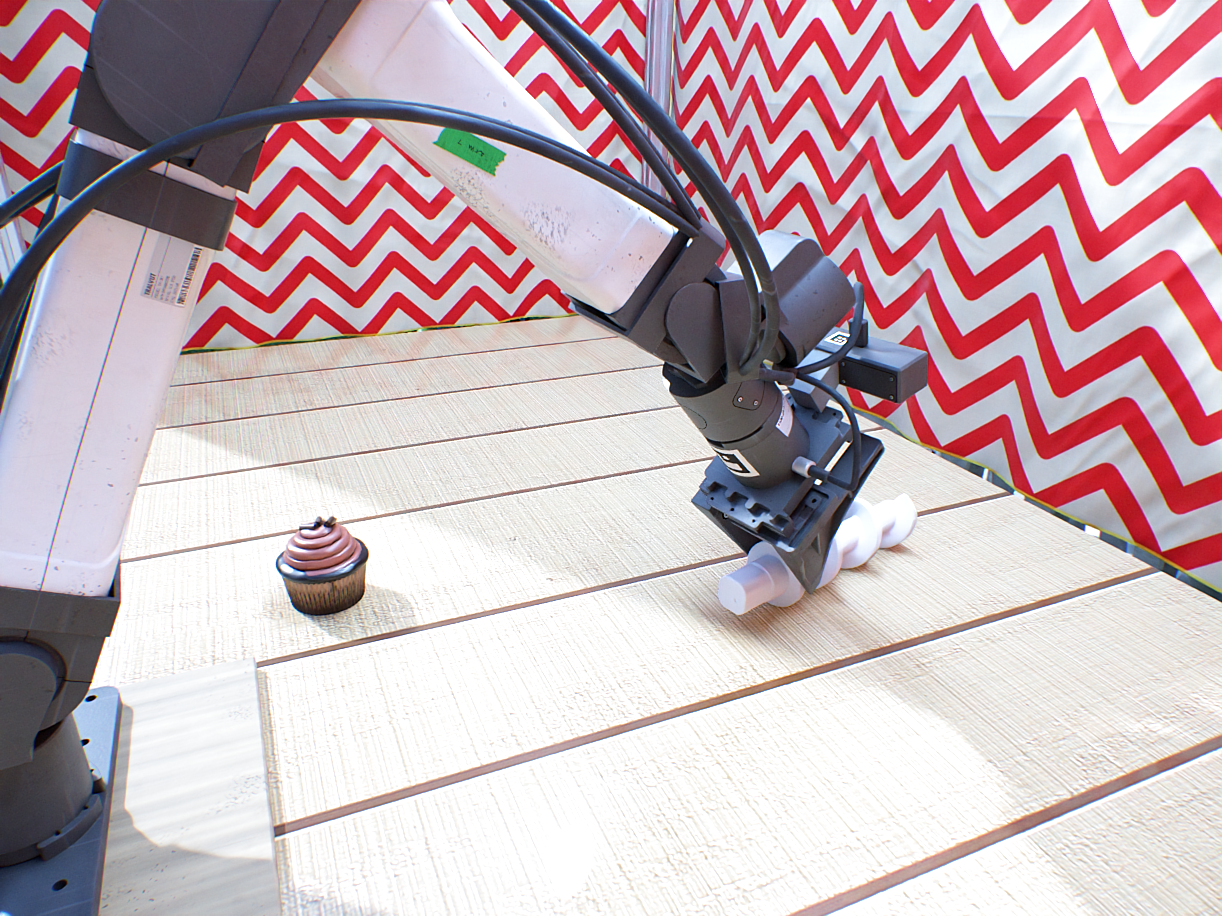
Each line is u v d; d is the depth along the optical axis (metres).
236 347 1.216
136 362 0.349
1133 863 0.432
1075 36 0.706
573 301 0.488
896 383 0.536
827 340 0.579
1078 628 0.617
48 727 0.402
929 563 0.698
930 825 0.453
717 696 0.545
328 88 0.375
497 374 1.127
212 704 0.518
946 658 0.584
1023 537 0.740
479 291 1.328
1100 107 0.691
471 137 0.377
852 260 0.993
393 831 0.445
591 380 1.109
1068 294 0.739
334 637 0.597
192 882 0.404
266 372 1.124
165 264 0.338
